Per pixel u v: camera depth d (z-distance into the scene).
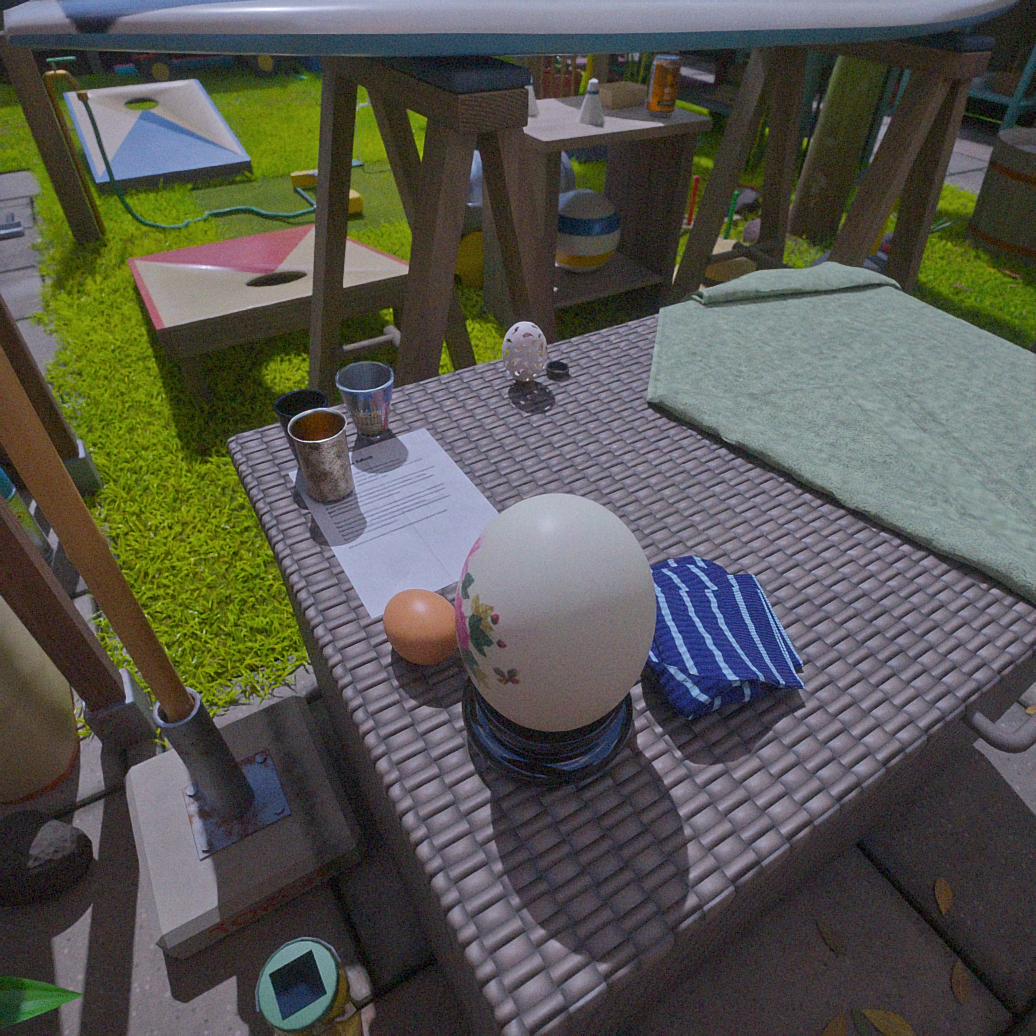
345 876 0.820
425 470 0.564
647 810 0.358
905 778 0.628
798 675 0.423
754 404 0.636
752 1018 0.721
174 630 1.088
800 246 2.388
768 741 0.389
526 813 0.355
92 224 2.221
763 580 0.482
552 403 0.643
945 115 1.207
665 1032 0.710
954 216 2.674
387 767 0.373
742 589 0.451
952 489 0.550
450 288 0.869
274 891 0.753
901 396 0.652
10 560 0.695
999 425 0.628
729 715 0.401
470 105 0.722
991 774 0.933
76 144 3.159
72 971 0.734
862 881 0.827
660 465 0.577
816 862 0.665
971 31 3.967
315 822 0.799
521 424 0.616
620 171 1.827
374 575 0.476
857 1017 0.720
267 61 4.319
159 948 0.755
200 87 3.155
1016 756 0.954
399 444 0.590
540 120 1.514
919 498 0.540
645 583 0.300
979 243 2.380
